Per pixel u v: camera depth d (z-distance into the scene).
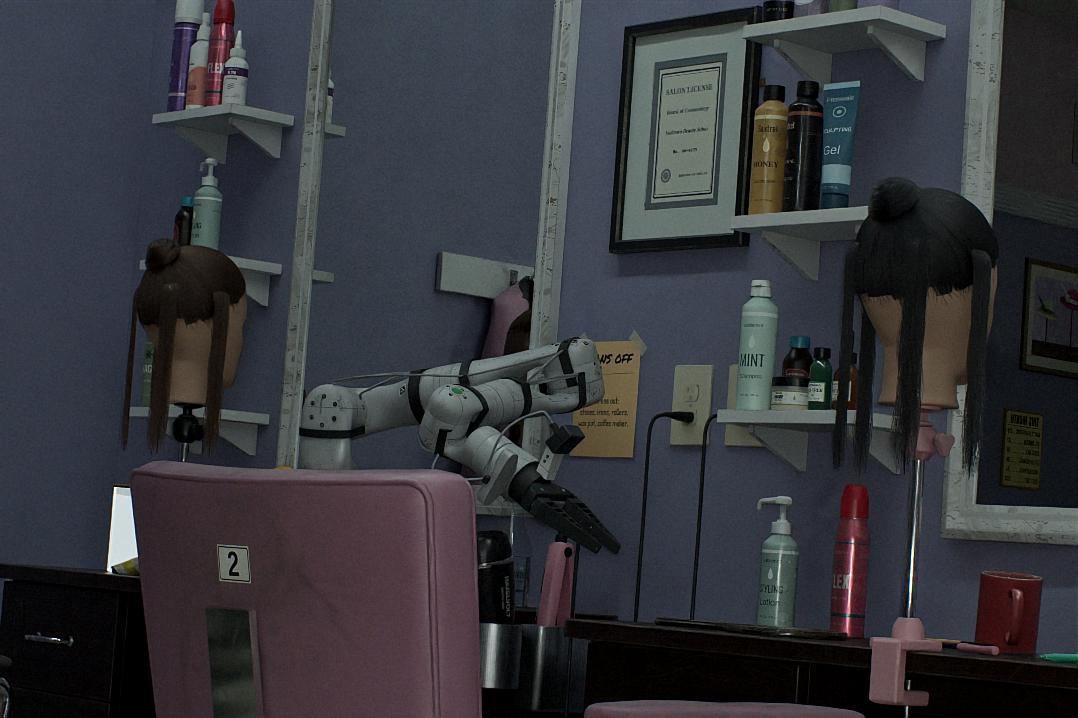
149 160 5.243
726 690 3.314
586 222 4.221
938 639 3.458
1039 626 3.448
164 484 2.455
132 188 5.246
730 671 3.312
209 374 4.218
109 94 5.211
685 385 4.000
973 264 3.043
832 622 3.571
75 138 5.156
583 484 4.157
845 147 3.639
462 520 2.223
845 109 3.656
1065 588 3.423
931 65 3.701
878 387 3.709
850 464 3.733
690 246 4.004
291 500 2.289
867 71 3.793
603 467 4.126
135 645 4.433
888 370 3.086
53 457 5.112
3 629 4.689
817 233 3.736
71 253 5.146
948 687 3.264
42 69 5.105
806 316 3.831
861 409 3.157
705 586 3.926
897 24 3.613
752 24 3.772
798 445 3.785
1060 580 3.431
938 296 3.036
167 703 2.496
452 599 2.221
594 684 3.500
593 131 4.233
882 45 3.650
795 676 3.227
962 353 3.079
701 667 3.352
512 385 3.918
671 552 3.989
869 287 3.065
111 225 5.211
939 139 3.674
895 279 3.035
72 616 4.516
